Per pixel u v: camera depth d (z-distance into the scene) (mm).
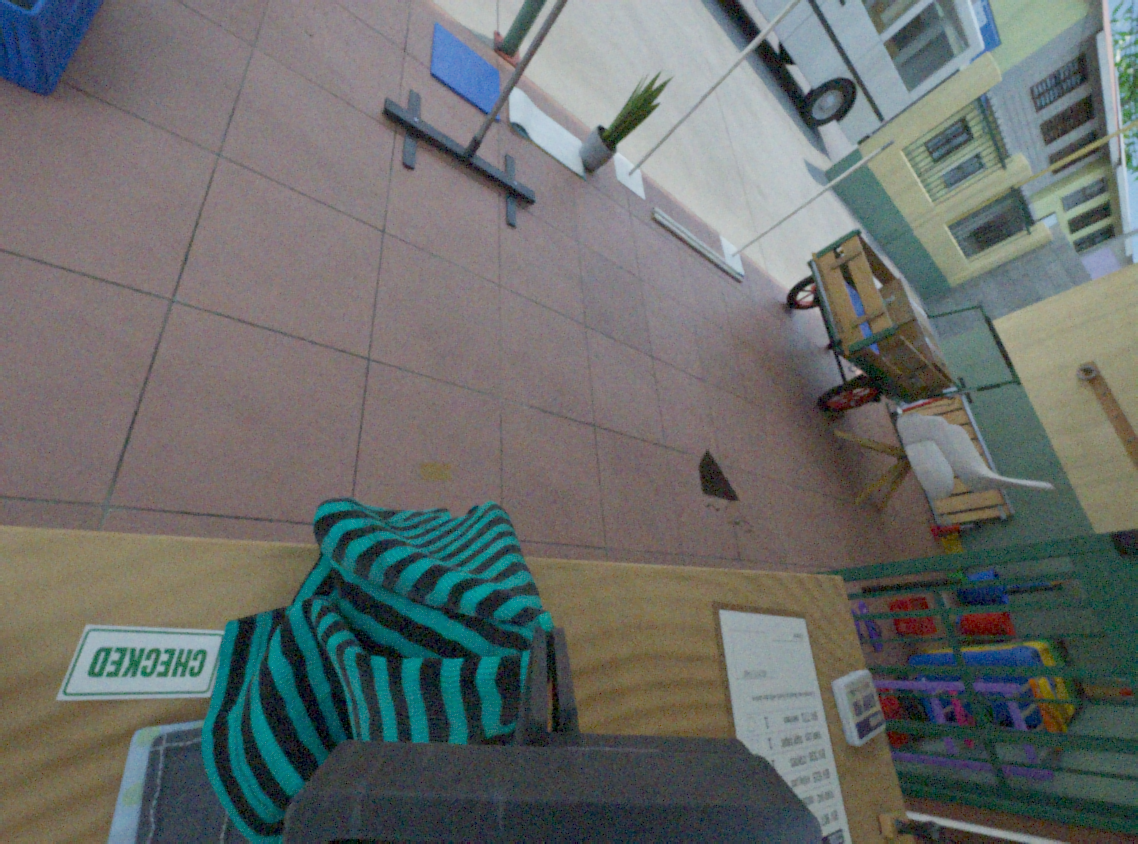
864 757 641
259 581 275
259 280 1067
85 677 220
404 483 1126
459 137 1695
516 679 185
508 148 1868
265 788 220
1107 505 3467
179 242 987
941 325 8788
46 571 223
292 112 1274
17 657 209
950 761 1837
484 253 1575
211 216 1046
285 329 1067
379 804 84
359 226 1290
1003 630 3382
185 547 259
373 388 1157
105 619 230
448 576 220
